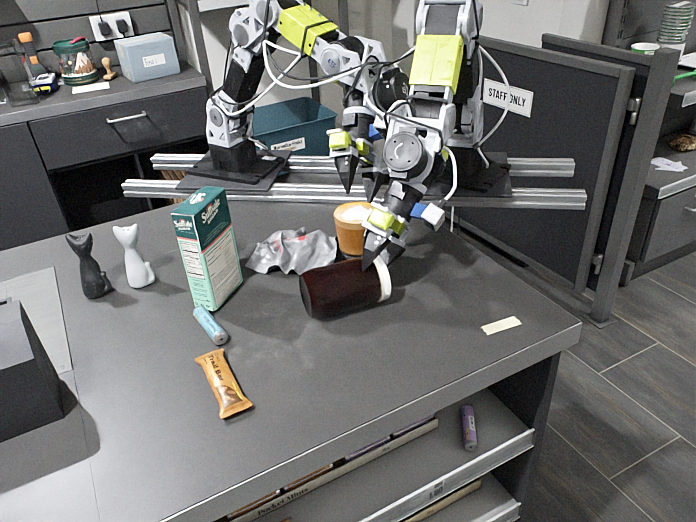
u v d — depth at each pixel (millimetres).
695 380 1904
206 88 2168
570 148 1944
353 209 932
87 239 895
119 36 2248
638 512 1535
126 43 2053
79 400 751
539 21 2012
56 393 731
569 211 2042
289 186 1181
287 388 743
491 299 869
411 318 844
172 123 2141
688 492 1575
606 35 2037
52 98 1991
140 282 946
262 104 2714
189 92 2116
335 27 964
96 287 927
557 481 1625
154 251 1053
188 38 2419
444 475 898
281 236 975
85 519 607
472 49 954
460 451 934
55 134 1973
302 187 1166
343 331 830
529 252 2290
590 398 1867
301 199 1172
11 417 692
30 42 2047
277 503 864
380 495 877
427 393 721
